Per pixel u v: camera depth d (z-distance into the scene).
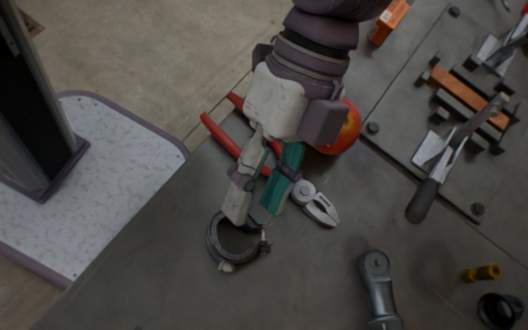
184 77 1.480
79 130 1.065
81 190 1.016
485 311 0.491
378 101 0.566
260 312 0.443
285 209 0.488
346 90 0.565
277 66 0.344
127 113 1.110
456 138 0.519
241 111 0.514
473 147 0.560
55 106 0.826
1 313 1.118
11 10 0.583
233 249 0.459
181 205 0.463
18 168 0.848
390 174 0.536
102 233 0.994
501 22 0.680
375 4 0.327
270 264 0.463
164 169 1.080
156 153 1.090
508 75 0.632
